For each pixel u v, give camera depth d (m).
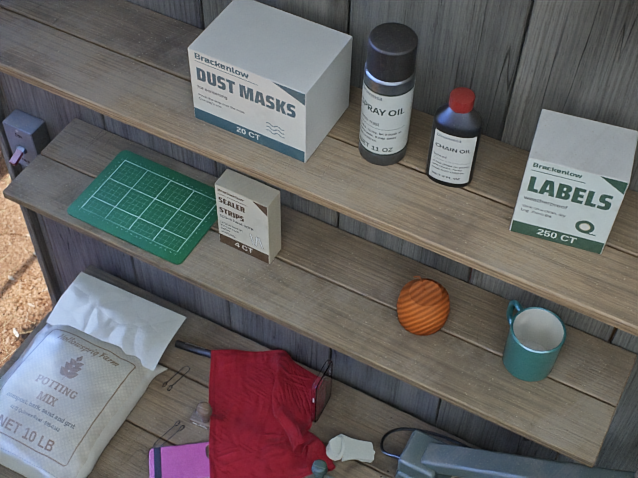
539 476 1.720
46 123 1.973
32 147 1.973
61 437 1.922
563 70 1.271
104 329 2.098
